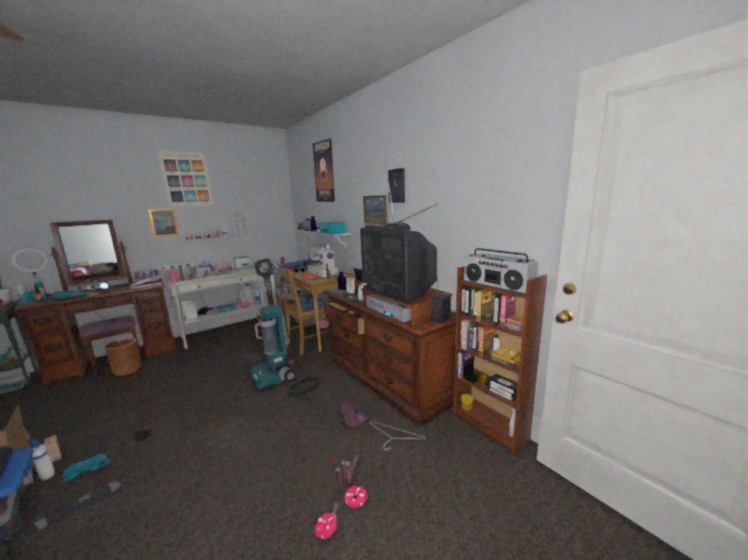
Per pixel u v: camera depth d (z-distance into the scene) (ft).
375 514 5.229
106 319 10.603
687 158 3.747
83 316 10.879
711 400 3.949
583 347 5.069
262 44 6.379
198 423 7.574
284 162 14.005
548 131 5.395
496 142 6.174
